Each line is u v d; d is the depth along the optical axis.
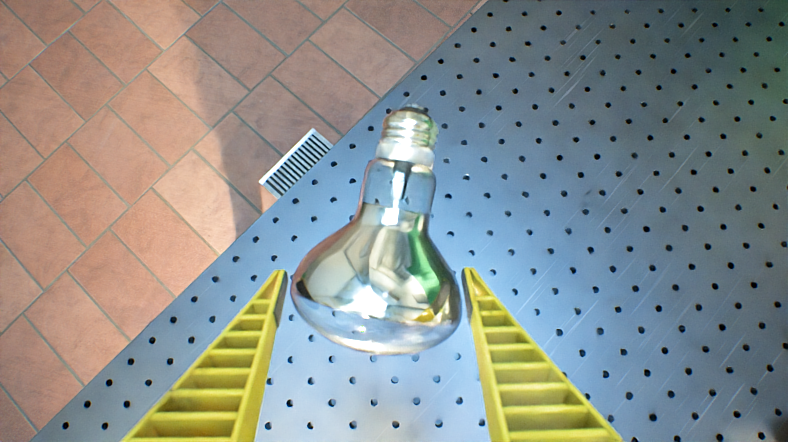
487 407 0.157
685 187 0.435
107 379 0.406
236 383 0.159
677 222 0.427
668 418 0.386
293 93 1.287
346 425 0.392
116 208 1.218
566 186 0.438
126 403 0.405
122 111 1.288
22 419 1.092
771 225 0.424
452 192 0.440
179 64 1.319
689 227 0.425
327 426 0.392
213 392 0.149
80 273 1.177
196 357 0.409
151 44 1.339
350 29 1.332
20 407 1.100
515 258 0.423
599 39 0.476
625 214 0.430
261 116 1.271
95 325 1.143
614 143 0.448
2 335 1.143
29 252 1.195
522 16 0.485
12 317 1.154
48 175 1.247
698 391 0.390
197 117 1.278
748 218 0.426
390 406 0.395
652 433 0.383
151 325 0.417
